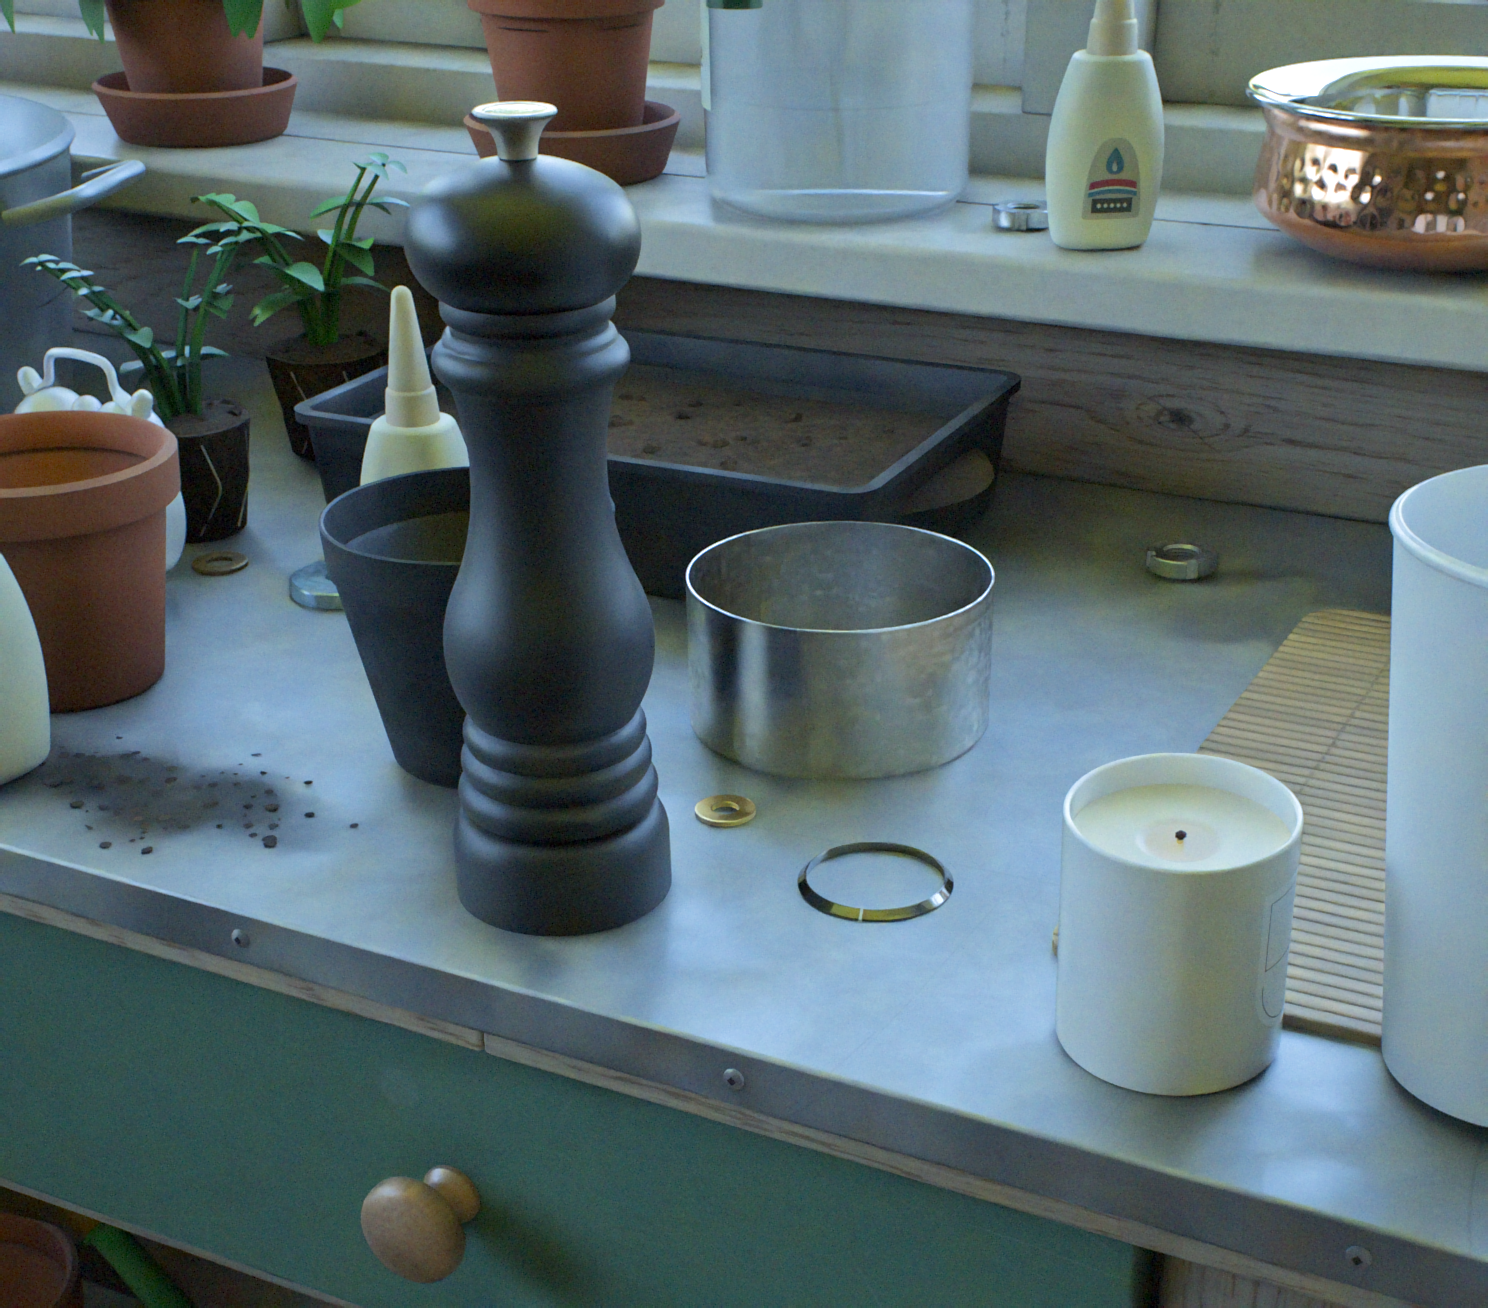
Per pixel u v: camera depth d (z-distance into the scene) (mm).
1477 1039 495
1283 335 816
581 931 594
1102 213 849
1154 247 864
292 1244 685
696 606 682
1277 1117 516
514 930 595
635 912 600
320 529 648
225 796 672
